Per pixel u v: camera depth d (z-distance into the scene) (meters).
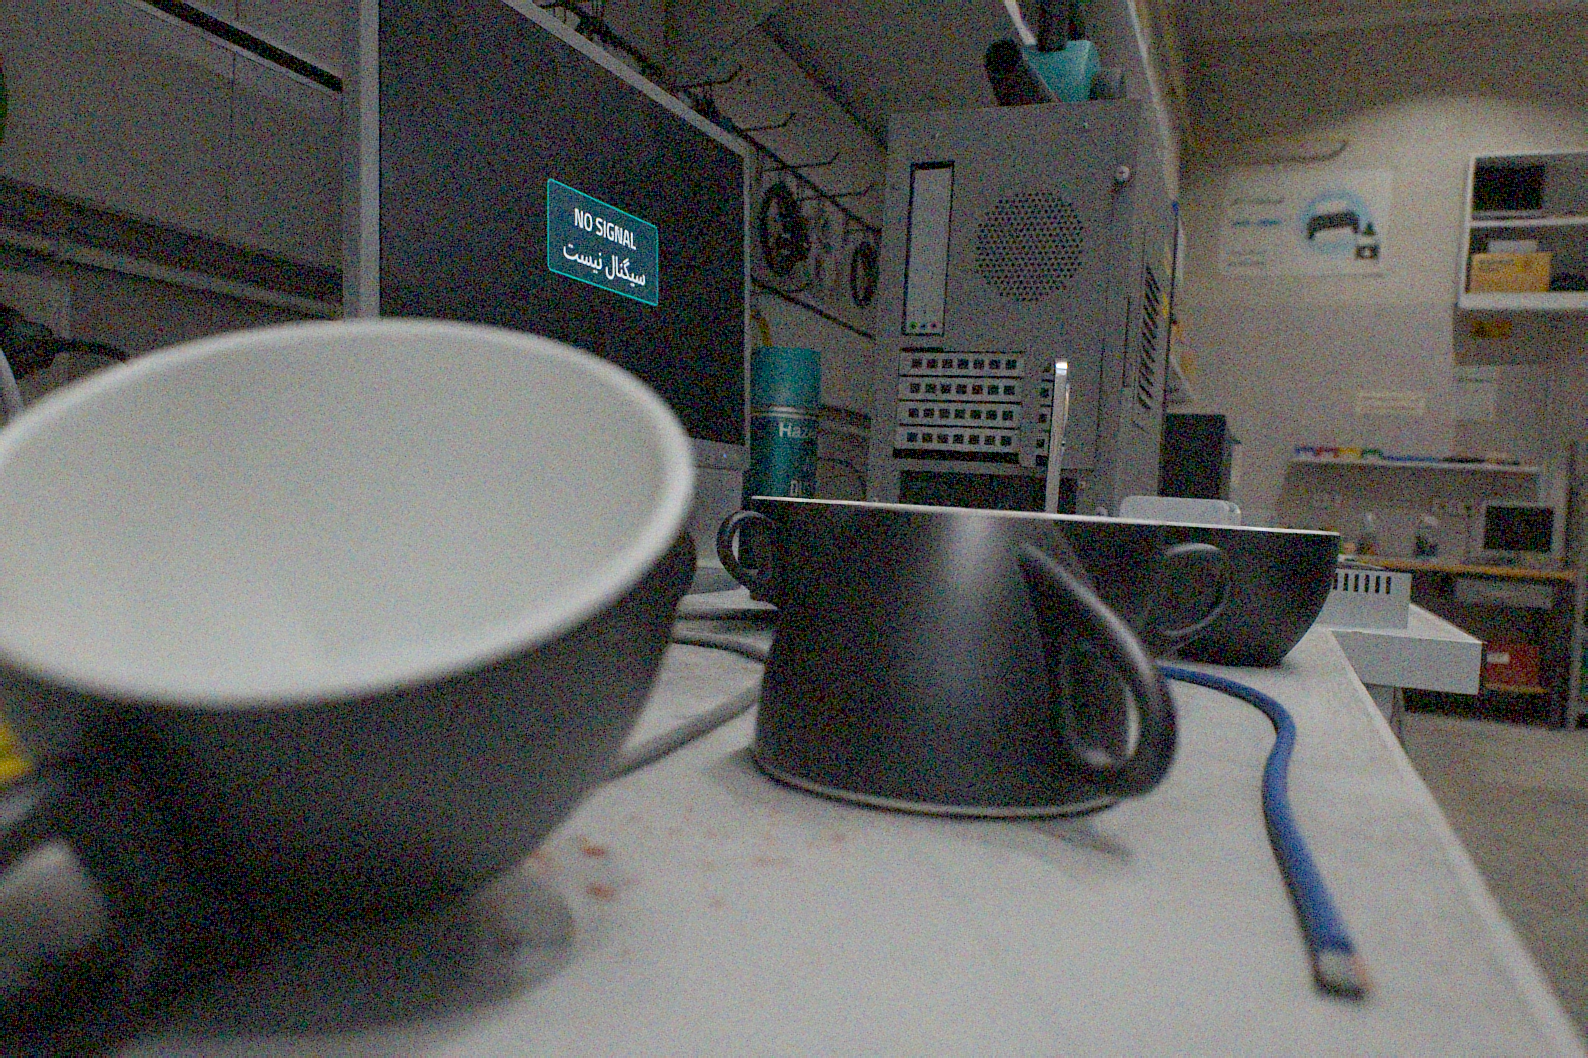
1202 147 7.101
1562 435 6.416
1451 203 6.614
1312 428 6.876
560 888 0.203
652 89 0.845
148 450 0.184
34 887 0.189
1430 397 6.651
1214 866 0.239
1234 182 7.034
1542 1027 0.170
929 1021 0.160
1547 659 6.443
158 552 0.188
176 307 0.704
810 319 1.603
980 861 0.233
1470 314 6.561
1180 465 1.497
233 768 0.127
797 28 1.432
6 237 0.595
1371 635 0.812
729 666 0.475
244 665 0.198
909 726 0.262
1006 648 0.265
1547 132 6.443
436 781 0.137
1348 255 6.806
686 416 0.888
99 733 0.126
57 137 0.609
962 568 0.273
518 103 0.701
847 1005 0.163
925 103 1.673
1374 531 6.627
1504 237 6.507
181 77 0.675
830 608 0.281
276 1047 0.142
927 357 0.968
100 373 0.661
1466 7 6.548
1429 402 6.653
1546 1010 0.176
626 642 0.149
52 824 0.120
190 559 0.193
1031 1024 0.161
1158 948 0.192
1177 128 6.748
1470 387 6.575
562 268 0.742
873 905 0.204
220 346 0.188
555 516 0.206
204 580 0.195
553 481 0.204
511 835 0.155
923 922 0.197
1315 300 6.873
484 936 0.180
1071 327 0.921
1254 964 0.187
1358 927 0.208
